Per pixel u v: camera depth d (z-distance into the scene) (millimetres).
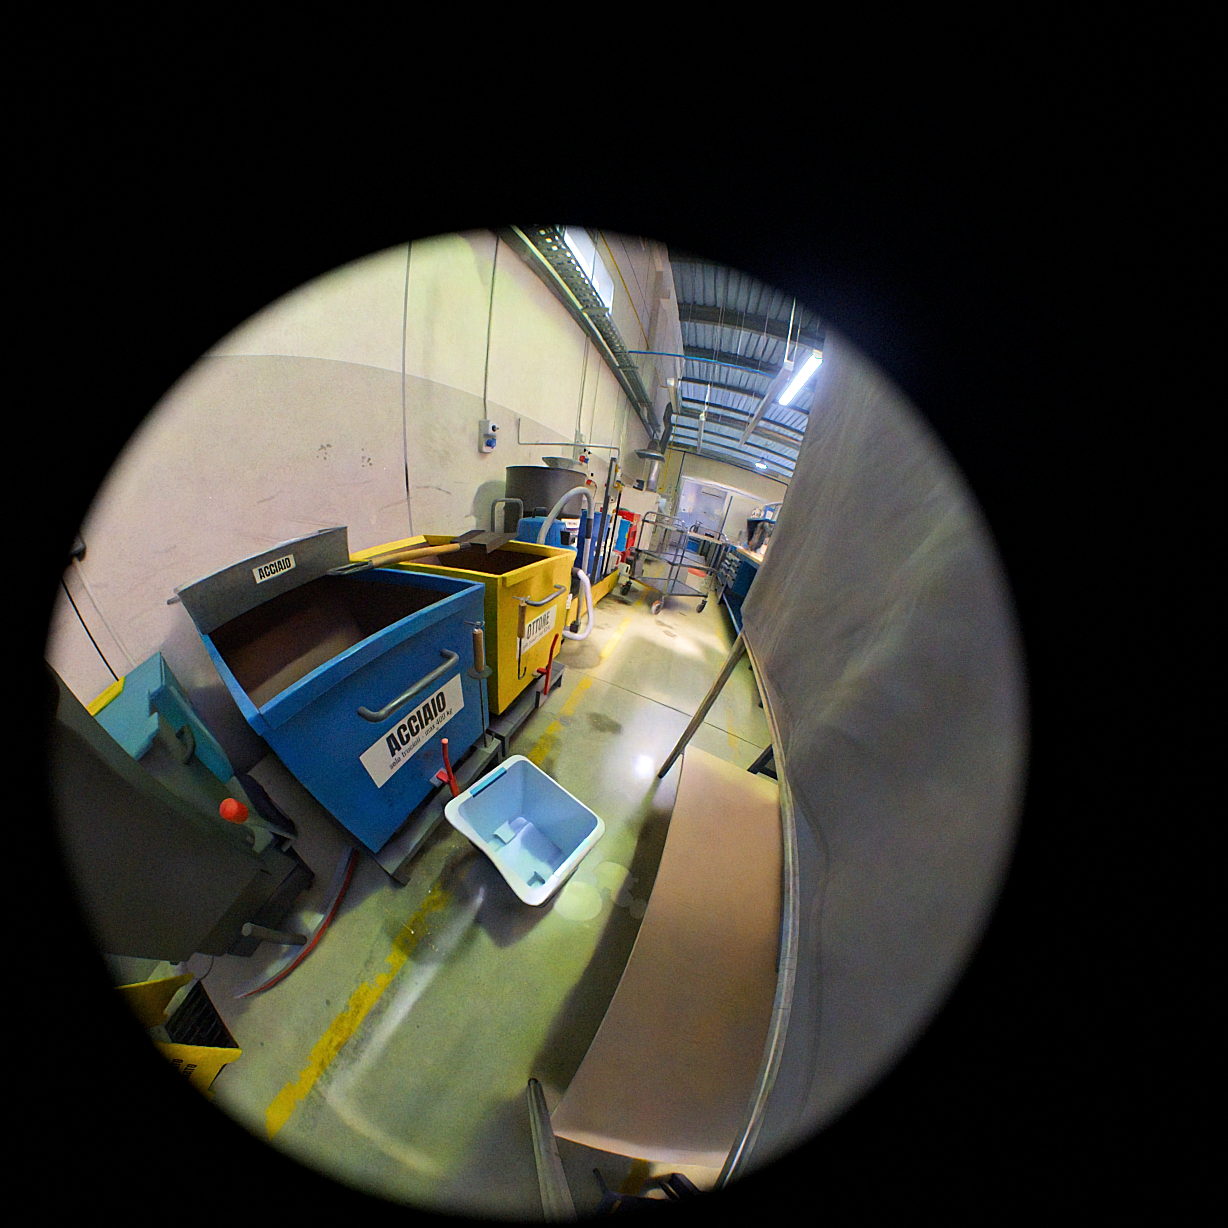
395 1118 265
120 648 312
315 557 674
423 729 665
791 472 9750
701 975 461
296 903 646
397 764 618
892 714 110
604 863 891
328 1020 424
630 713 1463
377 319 376
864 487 132
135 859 143
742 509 3990
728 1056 303
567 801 721
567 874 555
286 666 795
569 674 1671
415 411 870
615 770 1185
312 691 341
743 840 726
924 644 81
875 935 67
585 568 1499
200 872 263
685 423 9532
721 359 3251
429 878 804
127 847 133
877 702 124
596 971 637
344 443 719
